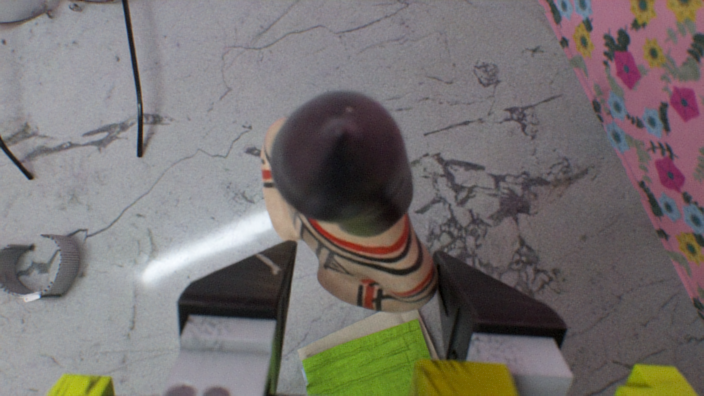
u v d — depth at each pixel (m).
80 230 0.419
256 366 0.121
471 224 0.397
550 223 0.393
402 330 0.382
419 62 0.414
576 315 0.385
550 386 0.124
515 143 0.402
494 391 0.109
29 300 0.389
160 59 0.430
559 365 0.126
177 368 0.118
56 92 0.433
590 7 0.345
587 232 0.390
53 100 0.433
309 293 0.400
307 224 0.162
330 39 0.421
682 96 0.293
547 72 0.406
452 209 0.399
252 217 0.410
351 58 0.418
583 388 0.379
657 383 0.124
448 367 0.114
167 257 0.411
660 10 0.281
